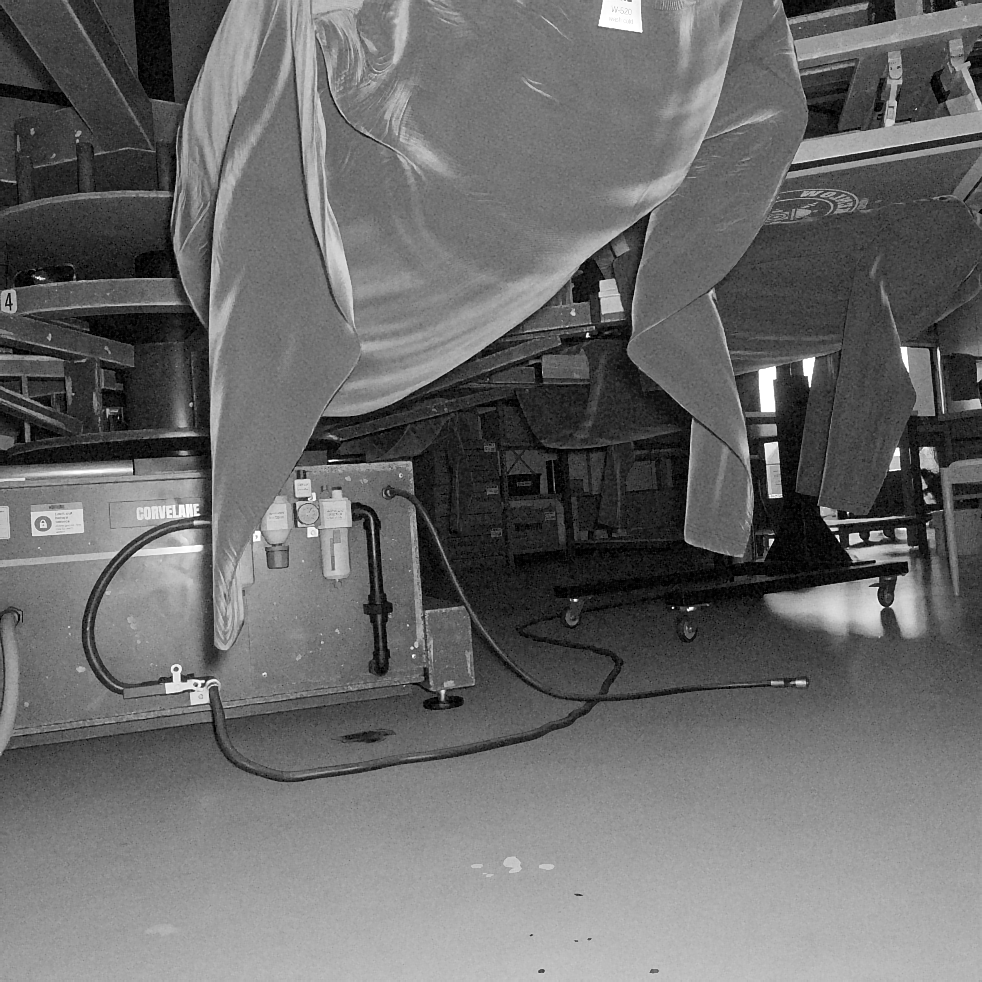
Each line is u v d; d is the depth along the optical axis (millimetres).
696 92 709
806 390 3250
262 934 889
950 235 1540
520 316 906
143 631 1688
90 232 1964
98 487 1677
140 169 1954
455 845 1094
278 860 1088
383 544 1843
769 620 2900
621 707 1788
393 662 1836
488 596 4601
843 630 2572
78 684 1647
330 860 1075
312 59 581
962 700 1634
